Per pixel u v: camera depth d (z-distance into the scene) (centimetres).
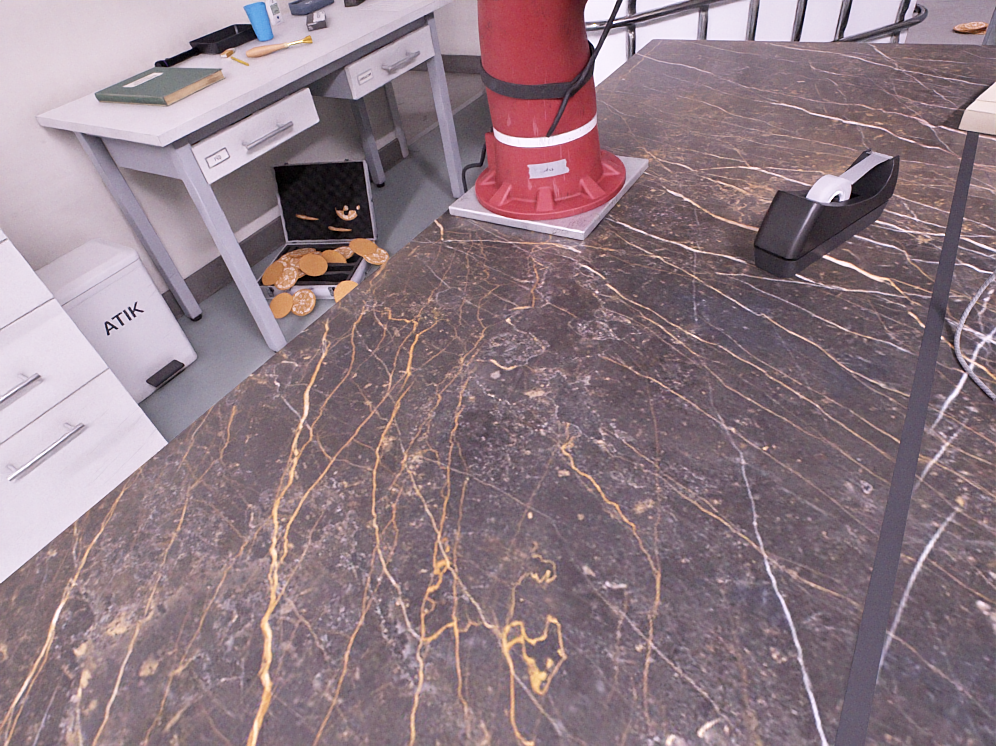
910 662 36.3
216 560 48.7
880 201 66.7
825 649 37.5
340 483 52.7
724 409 52.6
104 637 45.2
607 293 67.0
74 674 43.4
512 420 55.2
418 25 207.9
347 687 40.0
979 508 42.7
